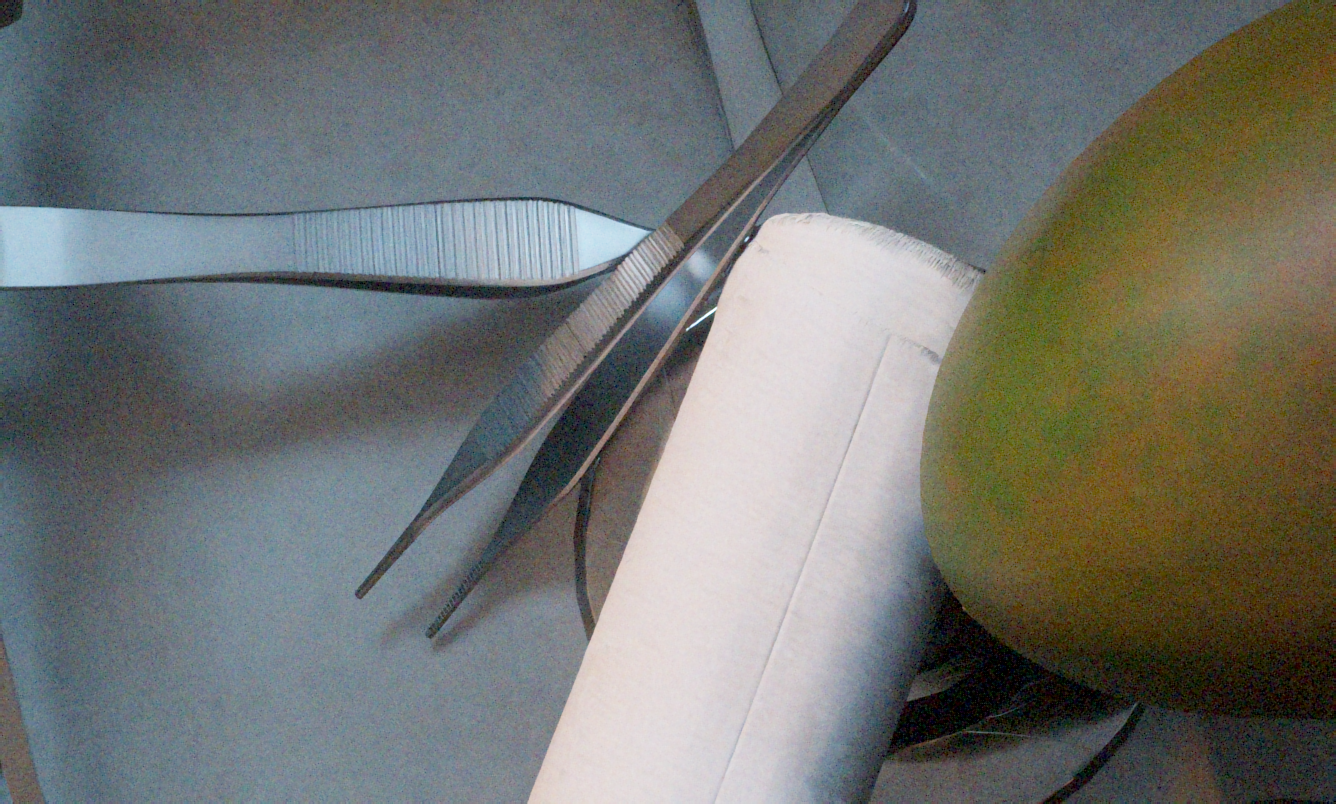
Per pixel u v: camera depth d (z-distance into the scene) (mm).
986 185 523
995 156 523
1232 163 420
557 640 512
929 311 472
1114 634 435
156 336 514
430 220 486
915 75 524
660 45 522
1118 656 439
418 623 511
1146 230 422
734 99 512
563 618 513
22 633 507
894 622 472
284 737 507
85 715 506
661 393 515
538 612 513
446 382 516
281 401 514
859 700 469
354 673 509
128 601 509
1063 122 524
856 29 485
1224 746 512
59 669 507
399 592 512
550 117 521
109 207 516
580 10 522
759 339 476
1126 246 423
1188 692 445
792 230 481
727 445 472
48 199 516
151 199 517
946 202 523
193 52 519
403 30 520
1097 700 510
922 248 474
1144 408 417
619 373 497
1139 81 524
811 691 465
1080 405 422
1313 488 413
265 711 508
